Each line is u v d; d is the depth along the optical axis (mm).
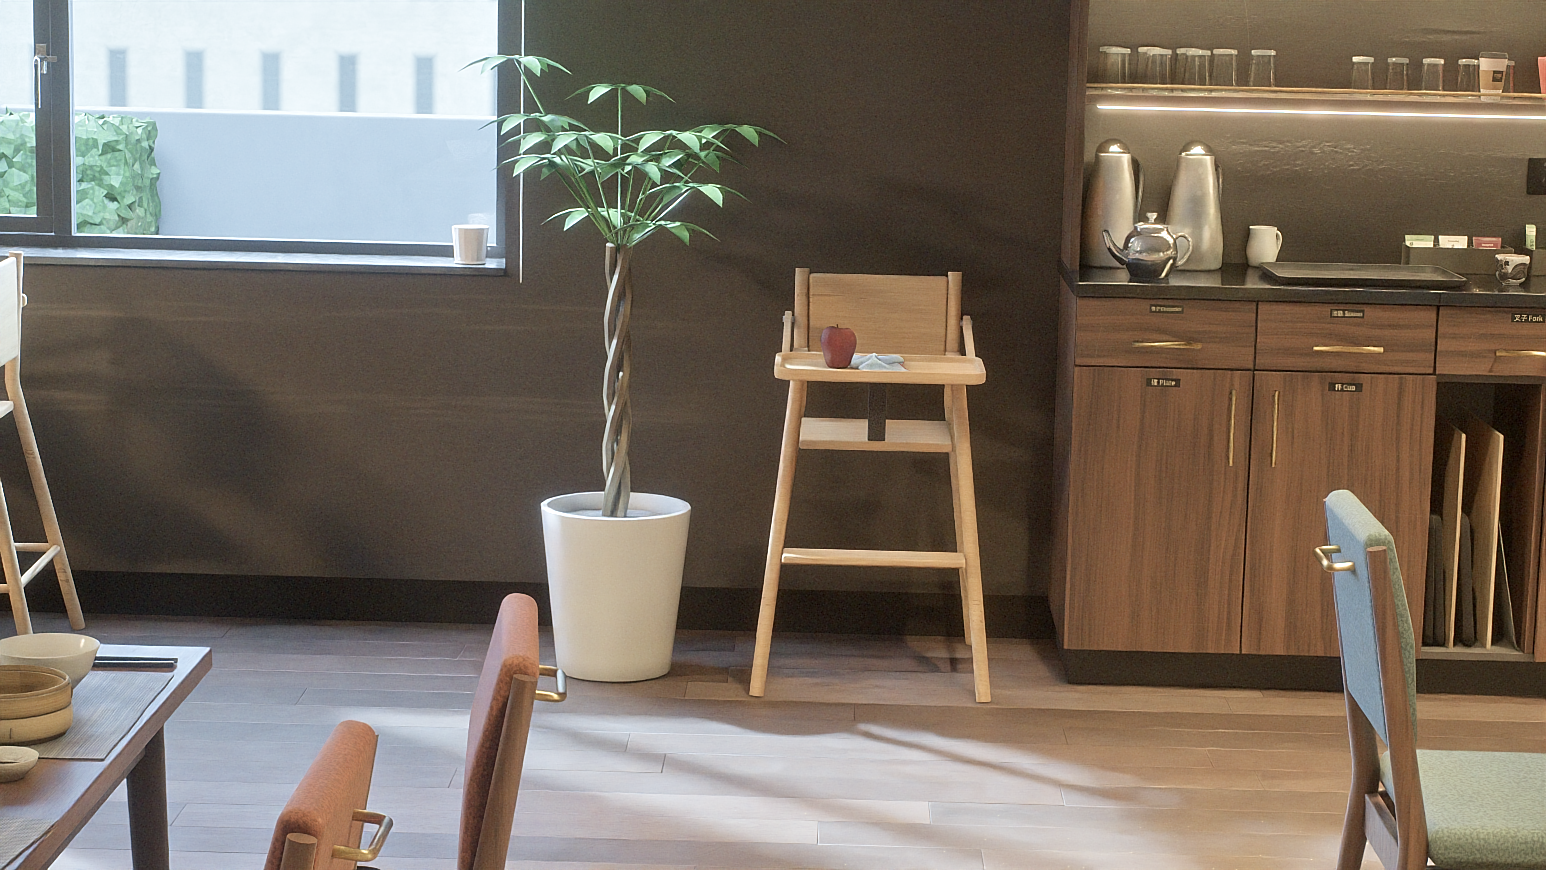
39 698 3346
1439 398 7160
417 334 7203
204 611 7324
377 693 6631
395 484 7263
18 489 7285
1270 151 7076
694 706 6581
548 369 7210
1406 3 7014
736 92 7094
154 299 7203
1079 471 6714
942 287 6959
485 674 3556
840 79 7084
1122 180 6921
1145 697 6750
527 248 7164
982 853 5572
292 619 7318
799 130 7105
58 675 3443
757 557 7273
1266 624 6761
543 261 7168
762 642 6666
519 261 7170
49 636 3616
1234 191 7093
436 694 6634
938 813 5820
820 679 6848
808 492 7245
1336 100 6797
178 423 7251
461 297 7186
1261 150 7076
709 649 7108
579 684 6750
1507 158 7067
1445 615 6860
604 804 5827
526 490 7259
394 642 7106
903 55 7072
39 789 3192
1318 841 5692
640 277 7170
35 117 7342
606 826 5684
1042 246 7137
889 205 7129
